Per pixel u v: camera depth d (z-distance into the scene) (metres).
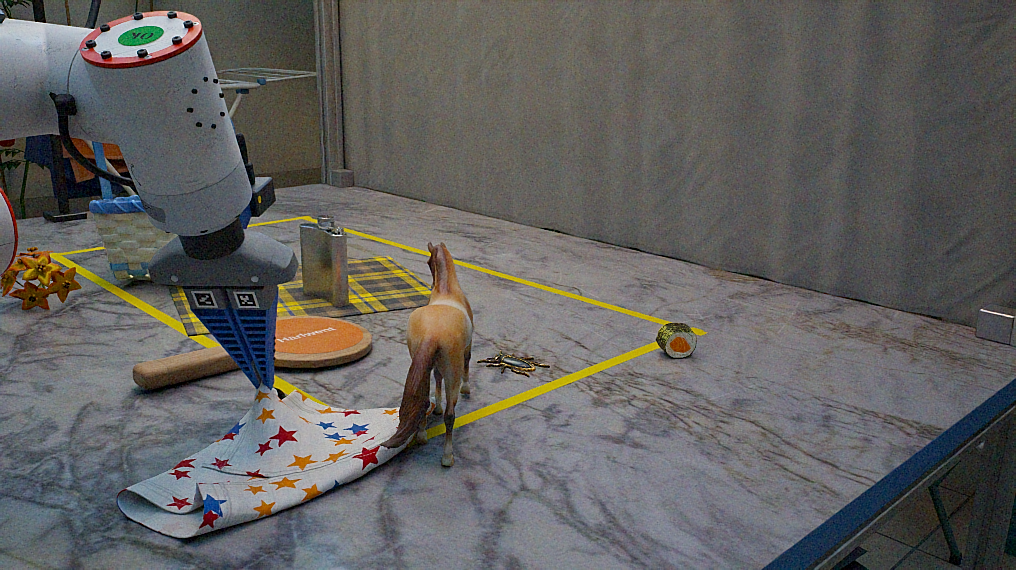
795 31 1.223
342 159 2.066
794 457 0.766
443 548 0.623
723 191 1.346
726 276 1.338
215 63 3.864
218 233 0.675
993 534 1.103
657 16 1.380
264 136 4.100
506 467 0.740
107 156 2.618
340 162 2.064
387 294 1.212
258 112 4.054
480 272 1.338
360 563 0.604
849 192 1.207
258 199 0.739
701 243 1.397
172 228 0.648
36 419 0.816
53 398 0.862
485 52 1.666
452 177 1.818
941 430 0.824
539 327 1.093
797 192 1.260
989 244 1.093
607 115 1.496
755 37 1.269
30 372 0.926
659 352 1.014
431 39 1.771
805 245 1.271
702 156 1.367
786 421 0.838
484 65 1.676
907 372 0.966
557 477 0.725
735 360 0.993
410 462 0.746
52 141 1.616
